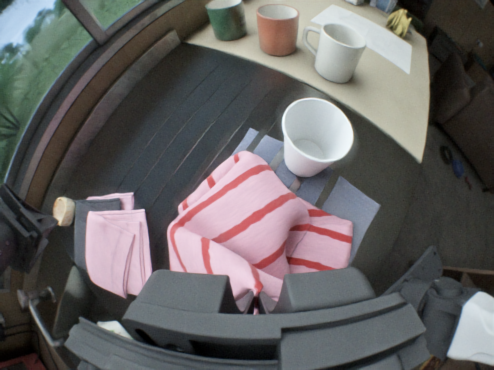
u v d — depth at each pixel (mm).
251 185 221
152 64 357
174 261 223
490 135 462
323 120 213
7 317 177
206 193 243
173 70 351
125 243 260
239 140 290
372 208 239
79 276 326
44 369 211
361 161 256
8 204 118
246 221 206
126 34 254
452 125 810
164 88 341
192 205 244
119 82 317
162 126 319
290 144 181
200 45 363
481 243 715
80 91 256
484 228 732
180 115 318
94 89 285
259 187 220
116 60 284
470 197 854
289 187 265
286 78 305
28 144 237
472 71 728
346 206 247
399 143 253
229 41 350
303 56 314
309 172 229
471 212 826
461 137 782
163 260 268
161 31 317
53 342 175
